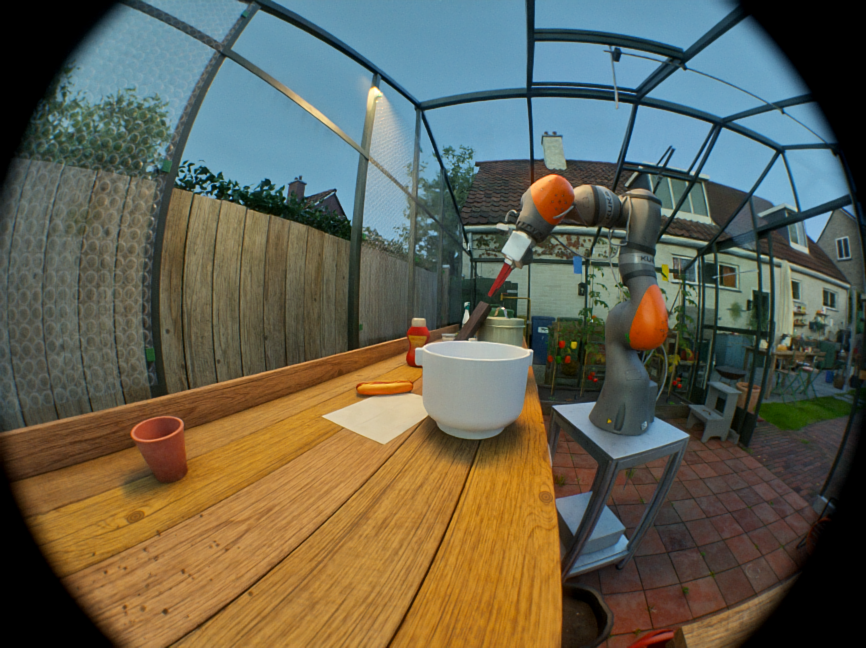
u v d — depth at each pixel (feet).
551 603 0.356
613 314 2.372
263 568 0.419
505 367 1.221
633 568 1.806
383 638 0.289
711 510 2.048
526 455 1.152
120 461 0.528
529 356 1.377
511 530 0.667
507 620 0.332
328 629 0.289
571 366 9.960
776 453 2.082
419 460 1.136
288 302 4.290
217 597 0.261
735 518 1.516
